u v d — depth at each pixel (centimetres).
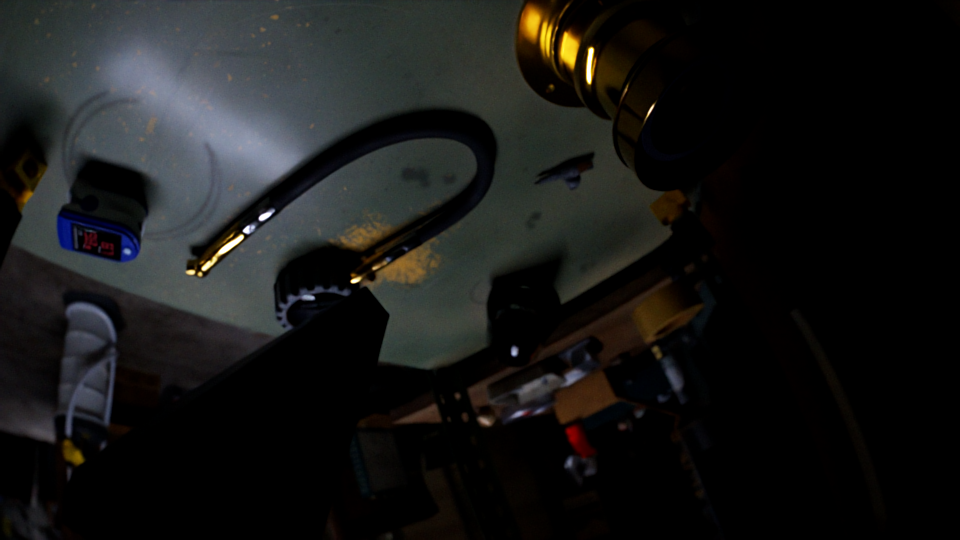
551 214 31.4
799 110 13.1
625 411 133.6
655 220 39.3
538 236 33.7
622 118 12.6
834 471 22.9
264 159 17.0
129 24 7.3
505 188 26.5
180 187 15.5
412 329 40.8
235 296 25.0
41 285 72.7
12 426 114.7
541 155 24.8
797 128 14.1
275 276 25.1
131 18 7.2
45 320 84.5
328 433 6.4
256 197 18.8
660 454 335.4
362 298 8.1
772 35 11.4
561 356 56.7
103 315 98.0
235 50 11.5
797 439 29.6
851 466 18.9
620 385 102.7
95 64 7.5
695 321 82.6
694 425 69.2
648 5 11.9
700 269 42.6
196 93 12.0
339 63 14.4
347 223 23.7
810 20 8.3
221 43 10.8
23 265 60.4
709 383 103.0
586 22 13.9
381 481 230.5
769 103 15.4
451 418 52.5
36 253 11.3
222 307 25.3
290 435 5.7
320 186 20.3
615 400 106.4
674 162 16.0
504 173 25.1
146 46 8.7
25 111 5.7
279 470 5.3
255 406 5.2
